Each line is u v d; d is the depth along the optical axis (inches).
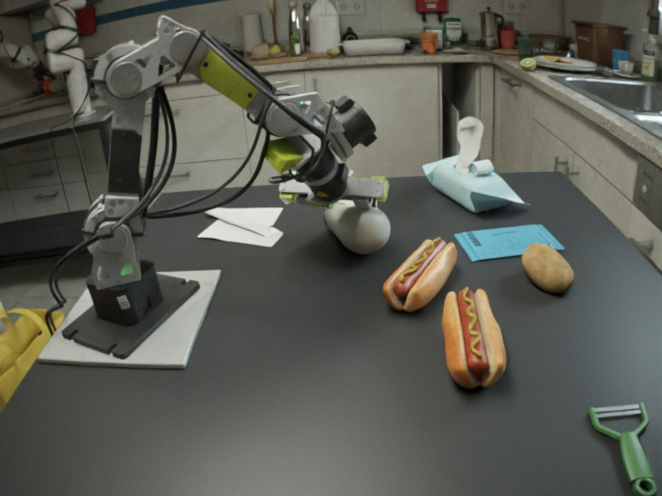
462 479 16.04
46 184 98.62
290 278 29.38
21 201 100.89
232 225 36.54
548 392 19.23
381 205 37.66
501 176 41.34
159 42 20.21
